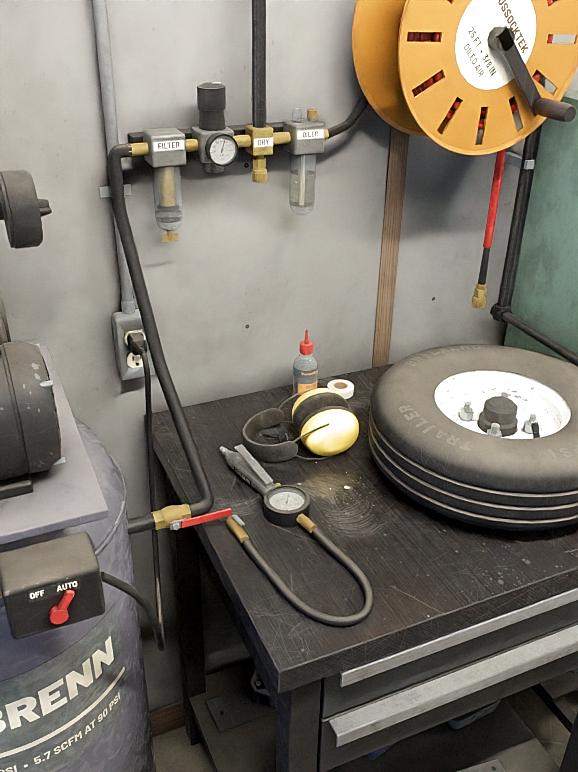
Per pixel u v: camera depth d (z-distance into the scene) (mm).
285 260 1381
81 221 1200
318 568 1061
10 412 787
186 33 1135
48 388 809
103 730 1075
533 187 1459
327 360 1526
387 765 1601
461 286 1579
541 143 1418
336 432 1250
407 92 1094
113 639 1041
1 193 957
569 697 1956
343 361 1544
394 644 978
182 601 1586
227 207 1289
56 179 1156
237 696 1731
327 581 1040
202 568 1649
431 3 1047
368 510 1171
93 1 1050
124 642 1080
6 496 842
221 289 1356
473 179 1467
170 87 1161
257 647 976
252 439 1332
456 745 1644
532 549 1102
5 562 778
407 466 1123
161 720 1820
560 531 1137
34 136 1115
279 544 1102
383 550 1095
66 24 1065
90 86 1115
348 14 1220
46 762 1014
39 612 769
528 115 1197
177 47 1139
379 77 1202
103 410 1372
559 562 1080
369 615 988
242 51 1180
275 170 1293
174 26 1124
